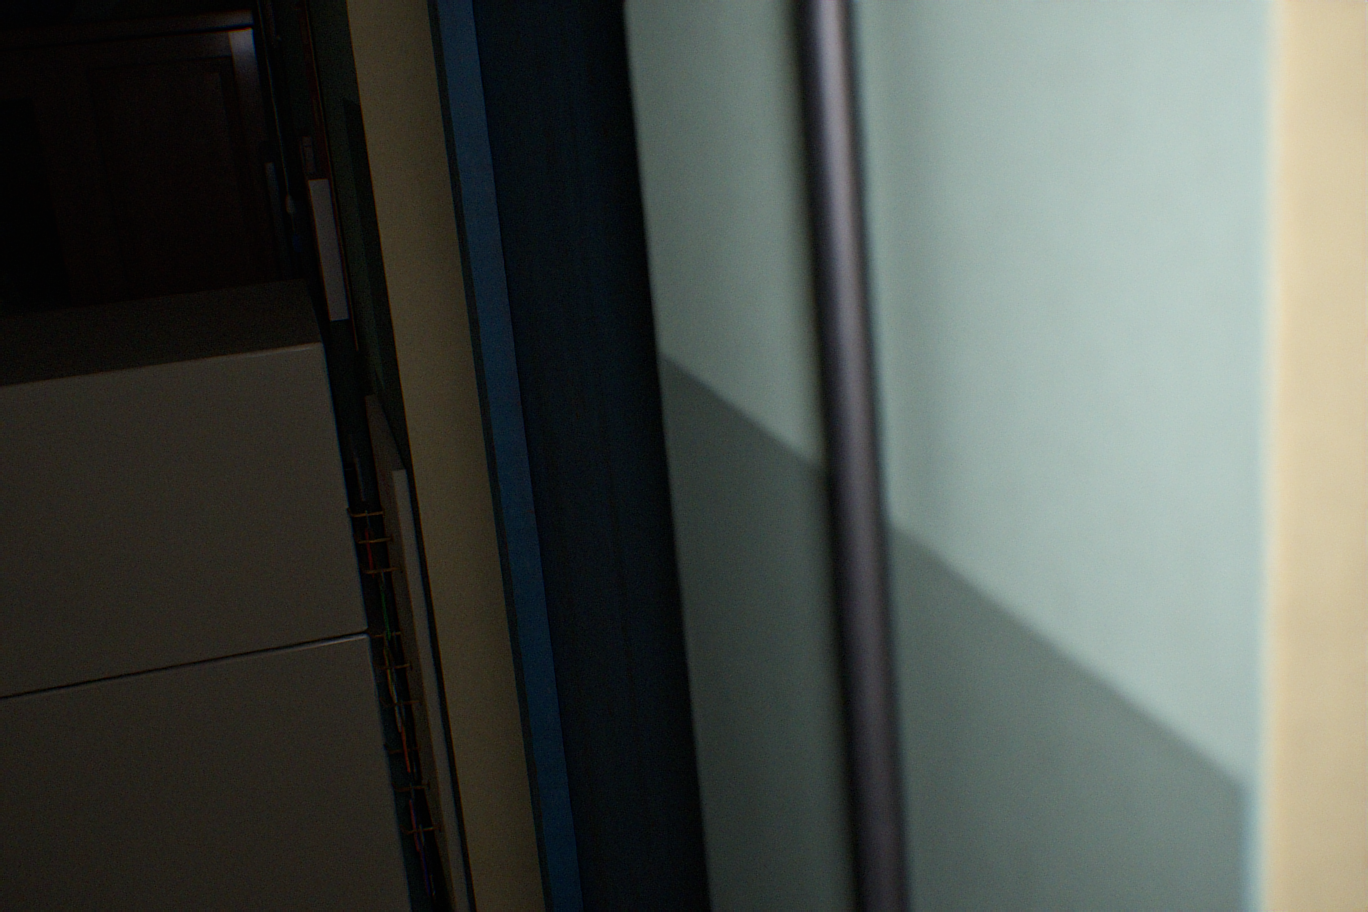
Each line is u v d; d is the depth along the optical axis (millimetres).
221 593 1902
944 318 219
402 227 1355
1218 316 155
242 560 1899
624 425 941
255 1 5288
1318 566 154
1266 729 158
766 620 334
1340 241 146
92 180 4774
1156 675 177
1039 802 214
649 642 972
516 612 1400
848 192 219
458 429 1411
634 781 1106
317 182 2086
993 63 193
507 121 1192
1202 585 165
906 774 264
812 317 274
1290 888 163
